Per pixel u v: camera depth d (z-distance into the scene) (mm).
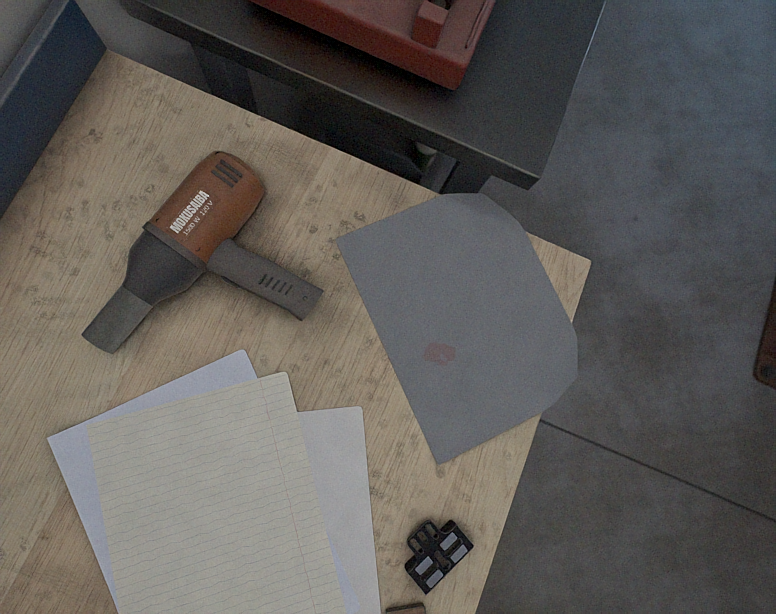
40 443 497
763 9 1818
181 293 538
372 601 501
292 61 580
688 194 1651
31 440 497
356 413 534
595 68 1702
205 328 534
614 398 1497
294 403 528
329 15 541
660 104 1703
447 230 582
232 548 496
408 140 1362
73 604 475
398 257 570
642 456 1473
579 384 1493
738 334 1577
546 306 578
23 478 490
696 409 1517
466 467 536
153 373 520
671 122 1694
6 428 497
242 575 493
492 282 577
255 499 507
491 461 540
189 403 517
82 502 488
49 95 526
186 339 530
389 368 547
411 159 1290
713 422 1515
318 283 556
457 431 541
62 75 532
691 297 1584
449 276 573
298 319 546
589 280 1558
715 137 1701
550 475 1435
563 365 574
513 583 1371
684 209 1639
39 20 494
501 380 557
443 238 580
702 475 1482
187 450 508
